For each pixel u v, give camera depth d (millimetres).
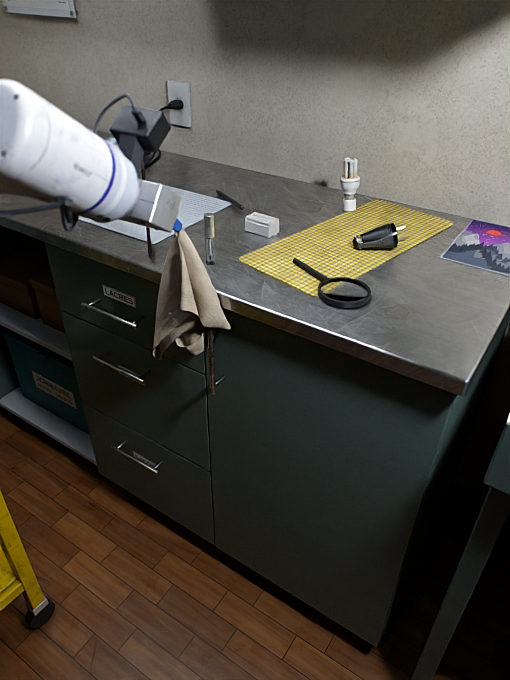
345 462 976
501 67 1041
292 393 966
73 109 1765
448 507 1642
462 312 871
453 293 922
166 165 1496
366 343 797
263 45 1291
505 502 765
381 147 1250
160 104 1553
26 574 1212
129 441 1416
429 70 1115
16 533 1140
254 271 981
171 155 1575
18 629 1330
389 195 1296
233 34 1321
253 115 1399
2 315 1603
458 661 1278
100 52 1584
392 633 1330
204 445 1218
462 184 1188
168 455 1334
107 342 1238
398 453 891
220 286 934
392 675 1251
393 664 1271
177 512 1460
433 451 846
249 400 1046
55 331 1536
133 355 1202
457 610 939
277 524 1206
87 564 1475
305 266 973
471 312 871
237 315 948
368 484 970
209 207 1239
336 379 889
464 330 828
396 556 1024
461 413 985
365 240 1037
